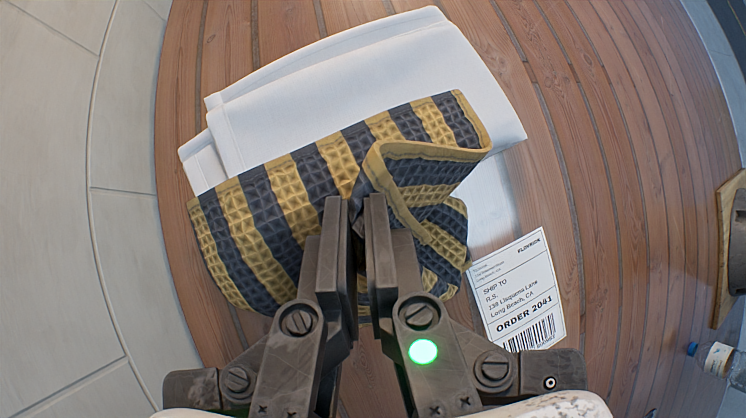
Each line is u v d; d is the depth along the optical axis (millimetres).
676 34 225
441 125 167
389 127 161
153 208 336
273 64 169
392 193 122
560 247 210
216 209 137
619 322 209
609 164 213
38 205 115
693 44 227
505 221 210
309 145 151
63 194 153
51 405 66
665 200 213
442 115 169
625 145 214
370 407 205
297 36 212
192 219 145
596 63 216
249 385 50
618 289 209
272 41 212
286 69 173
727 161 220
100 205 218
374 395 205
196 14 213
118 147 263
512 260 208
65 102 149
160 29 358
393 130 161
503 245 209
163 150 208
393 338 62
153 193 342
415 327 59
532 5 217
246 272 145
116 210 249
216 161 173
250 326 205
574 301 209
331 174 150
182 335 316
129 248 262
